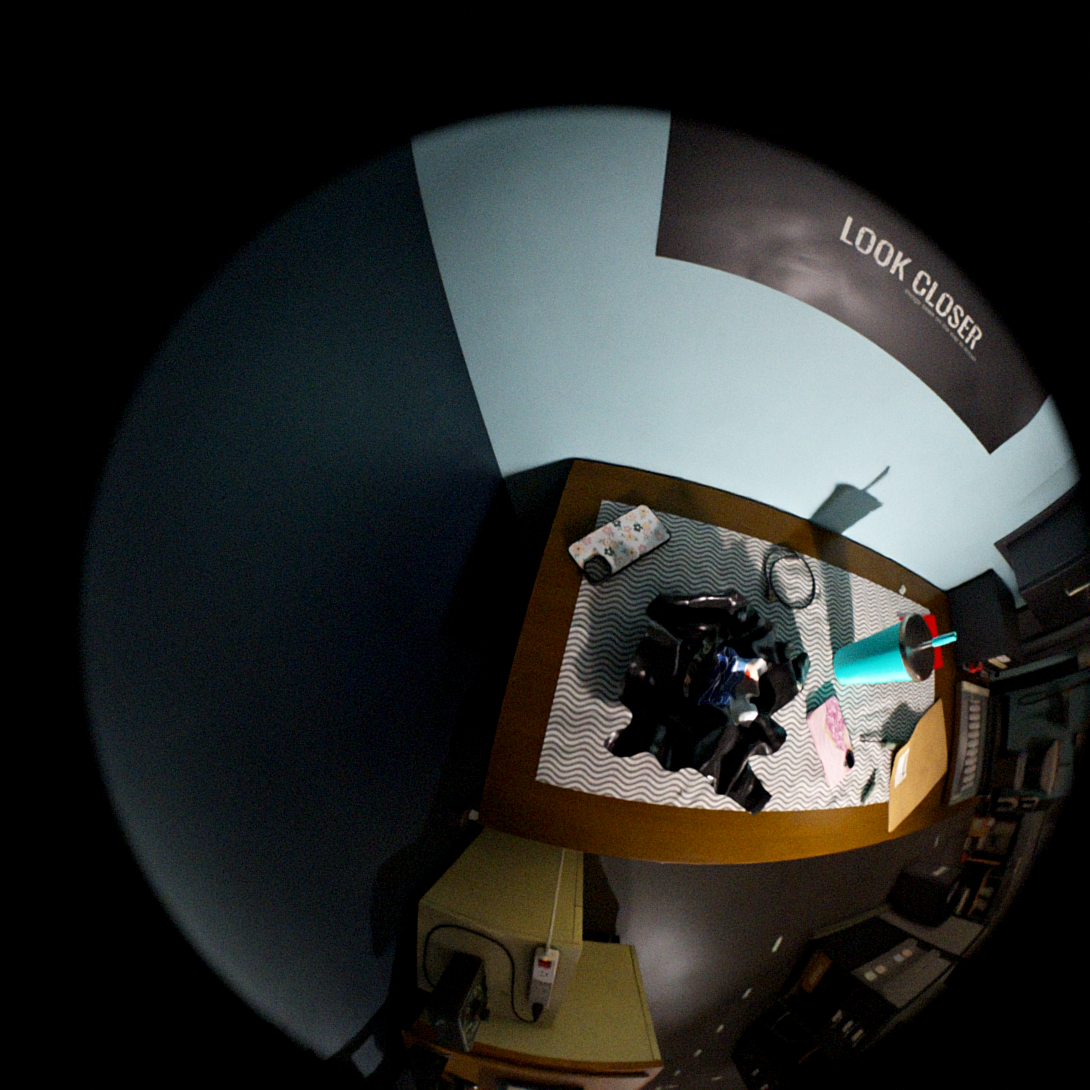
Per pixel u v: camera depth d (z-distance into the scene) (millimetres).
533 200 110
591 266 202
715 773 321
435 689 561
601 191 97
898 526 421
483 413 473
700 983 740
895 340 135
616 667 447
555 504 731
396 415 279
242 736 149
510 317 283
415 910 467
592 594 476
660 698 424
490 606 787
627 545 487
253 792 149
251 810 140
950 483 255
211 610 118
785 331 216
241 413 94
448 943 403
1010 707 910
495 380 397
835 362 220
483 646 793
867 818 362
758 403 339
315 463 195
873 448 307
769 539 511
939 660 440
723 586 482
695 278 192
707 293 207
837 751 394
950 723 399
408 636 442
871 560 509
